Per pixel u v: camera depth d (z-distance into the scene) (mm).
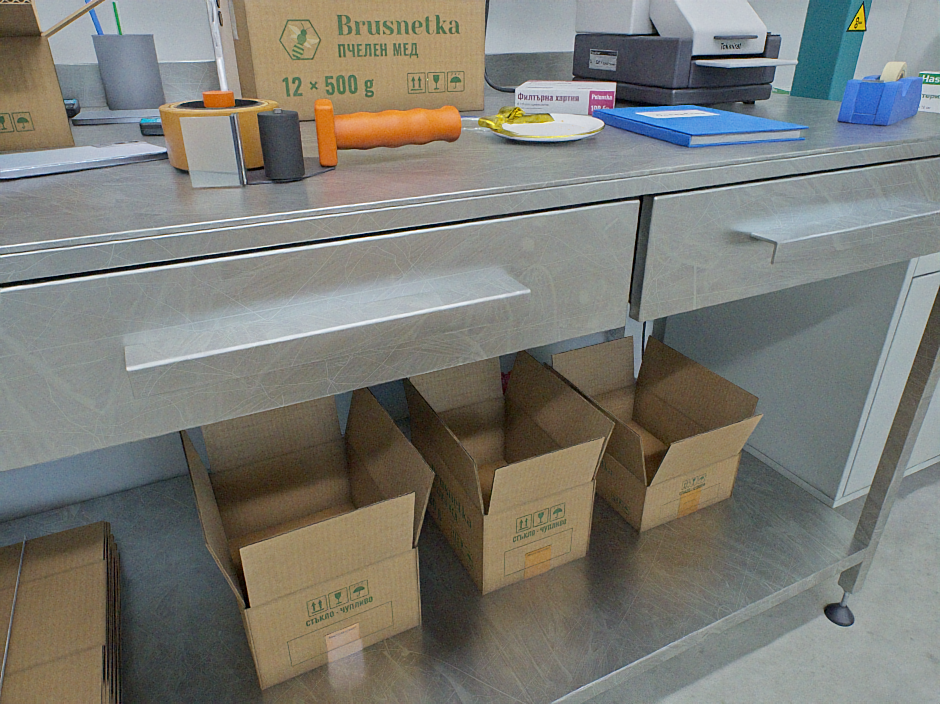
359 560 878
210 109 552
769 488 1277
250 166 569
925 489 1573
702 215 640
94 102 990
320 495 1193
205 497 908
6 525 1185
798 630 1212
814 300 1298
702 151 666
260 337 460
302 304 492
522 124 772
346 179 552
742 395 1194
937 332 963
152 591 1049
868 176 730
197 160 557
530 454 1233
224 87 657
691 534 1164
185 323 459
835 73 1174
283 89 829
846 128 801
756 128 710
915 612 1249
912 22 1709
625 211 595
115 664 890
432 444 1114
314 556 831
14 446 441
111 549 1052
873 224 714
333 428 1155
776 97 1106
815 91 1213
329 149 578
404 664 931
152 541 1149
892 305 1161
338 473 1192
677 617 1003
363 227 489
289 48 813
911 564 1358
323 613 890
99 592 936
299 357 472
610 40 1018
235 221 447
